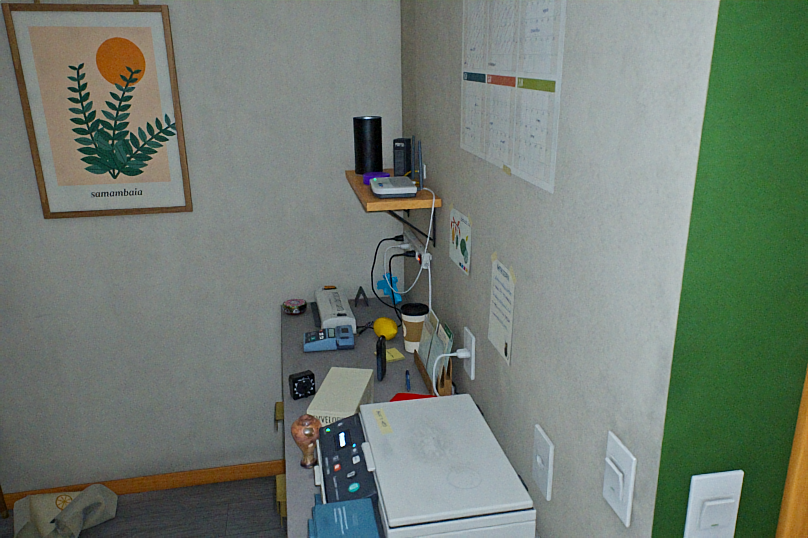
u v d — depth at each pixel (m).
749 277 0.801
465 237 1.701
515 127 1.290
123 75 2.231
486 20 1.419
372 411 1.412
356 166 2.317
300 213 2.495
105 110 2.254
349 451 1.324
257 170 2.418
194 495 2.693
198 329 2.562
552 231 1.150
